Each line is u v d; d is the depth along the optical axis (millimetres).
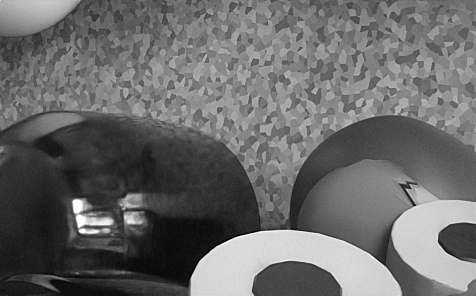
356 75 384
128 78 442
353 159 321
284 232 135
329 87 390
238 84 412
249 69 410
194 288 125
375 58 380
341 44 388
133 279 294
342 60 388
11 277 287
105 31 450
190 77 425
